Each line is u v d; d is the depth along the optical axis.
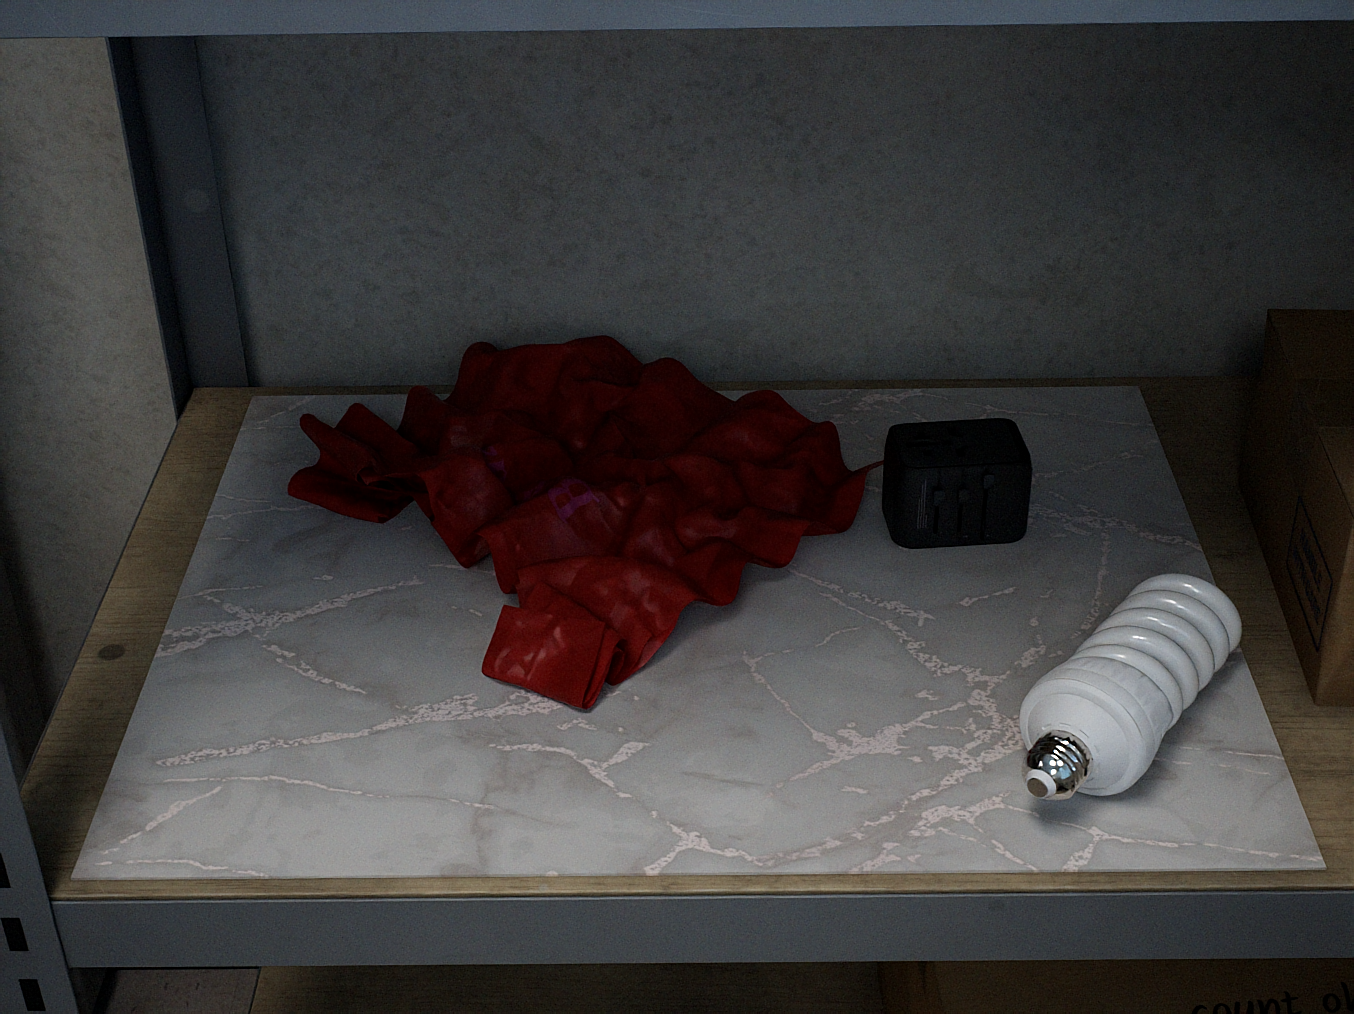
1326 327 1.011
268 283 1.182
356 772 0.891
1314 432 0.930
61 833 0.862
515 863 0.840
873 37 1.095
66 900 0.832
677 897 0.826
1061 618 0.982
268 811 0.870
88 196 1.151
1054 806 0.865
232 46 1.099
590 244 1.167
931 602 0.995
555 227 1.161
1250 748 0.896
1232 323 1.194
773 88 1.112
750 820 0.860
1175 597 0.902
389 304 1.190
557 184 1.145
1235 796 0.868
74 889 0.833
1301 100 1.114
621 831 0.855
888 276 1.178
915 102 1.116
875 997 1.328
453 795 0.877
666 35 1.095
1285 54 1.099
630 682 0.944
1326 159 1.134
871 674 0.946
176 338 1.169
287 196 1.150
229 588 1.015
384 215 1.157
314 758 0.900
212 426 1.158
